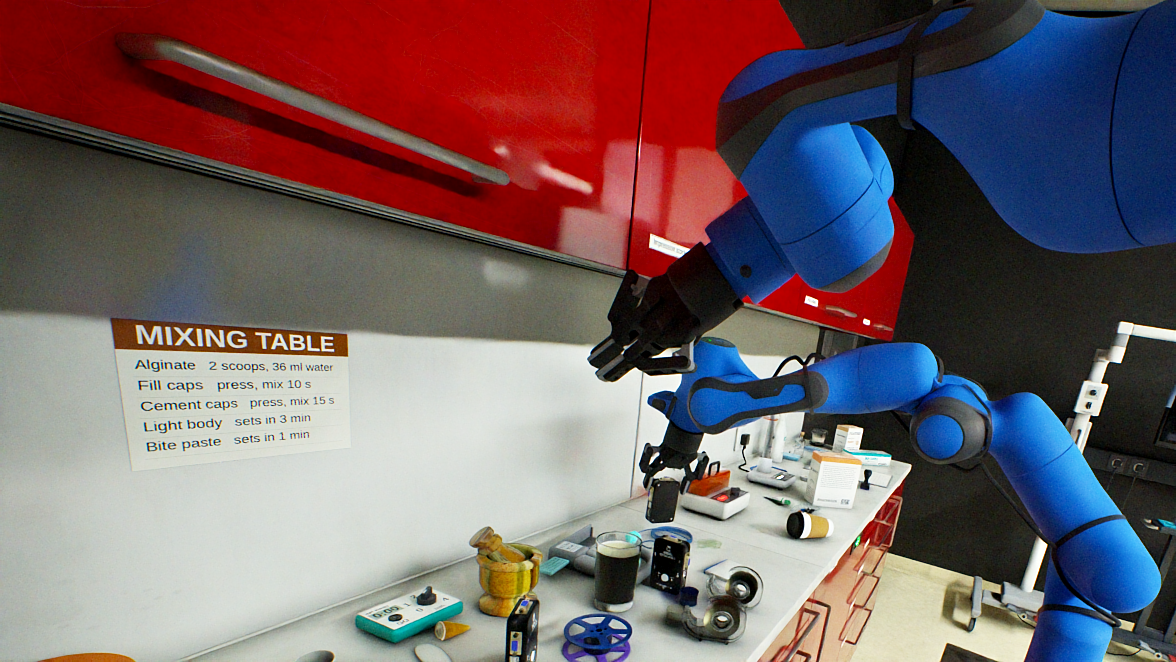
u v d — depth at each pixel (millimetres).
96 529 552
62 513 528
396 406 803
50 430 508
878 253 479
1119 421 3150
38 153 464
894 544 3738
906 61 318
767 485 1799
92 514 547
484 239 562
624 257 673
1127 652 3192
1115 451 3189
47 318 490
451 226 514
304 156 359
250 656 670
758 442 2204
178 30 296
